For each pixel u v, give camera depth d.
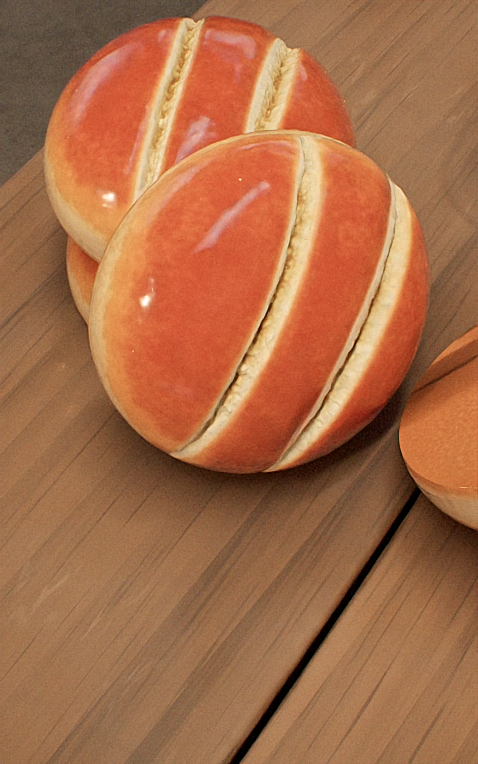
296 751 0.291
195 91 0.315
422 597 0.317
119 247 0.289
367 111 0.429
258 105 0.322
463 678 0.303
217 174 0.283
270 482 0.337
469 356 0.335
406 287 0.302
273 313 0.287
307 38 0.454
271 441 0.302
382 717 0.296
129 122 0.312
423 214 0.399
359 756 0.290
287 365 0.288
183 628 0.310
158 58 0.322
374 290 0.297
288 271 0.285
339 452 0.343
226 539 0.326
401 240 0.303
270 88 0.329
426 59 0.448
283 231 0.280
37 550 0.323
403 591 0.318
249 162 0.284
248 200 0.279
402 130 0.423
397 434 0.347
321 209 0.285
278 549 0.324
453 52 0.451
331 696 0.300
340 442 0.320
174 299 0.280
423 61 0.447
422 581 0.320
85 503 0.332
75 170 0.316
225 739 0.292
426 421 0.317
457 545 0.326
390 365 0.309
